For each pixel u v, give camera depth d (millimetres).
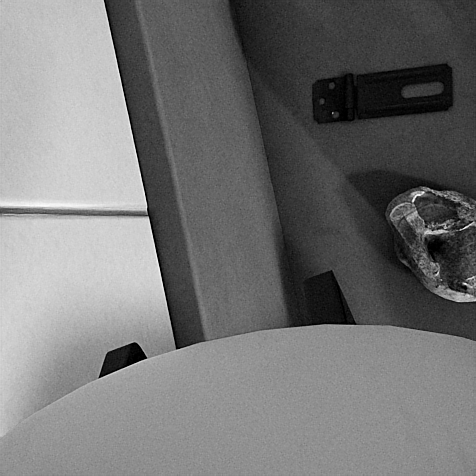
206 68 369
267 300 383
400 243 384
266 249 403
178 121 315
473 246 380
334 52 431
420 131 413
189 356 53
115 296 259
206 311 298
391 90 418
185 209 300
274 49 445
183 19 351
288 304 422
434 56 409
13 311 203
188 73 341
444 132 408
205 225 319
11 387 195
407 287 419
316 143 437
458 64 405
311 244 440
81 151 258
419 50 412
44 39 251
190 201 308
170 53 324
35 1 251
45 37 252
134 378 52
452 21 405
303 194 441
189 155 319
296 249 444
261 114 450
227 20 427
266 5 446
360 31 425
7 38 230
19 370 200
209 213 327
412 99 413
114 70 299
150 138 302
